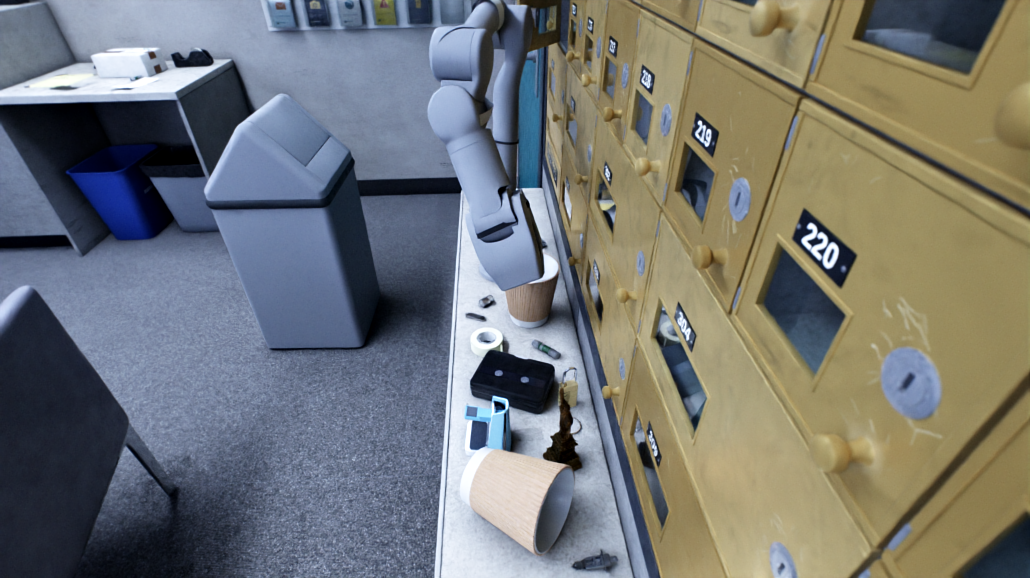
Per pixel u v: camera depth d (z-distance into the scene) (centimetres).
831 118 21.4
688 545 40.1
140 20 238.1
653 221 45.8
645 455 57.7
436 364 183.4
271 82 257.0
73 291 223.6
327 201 153.3
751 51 27.9
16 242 253.1
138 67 219.3
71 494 99.4
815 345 28.9
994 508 15.1
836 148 21.3
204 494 143.0
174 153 261.0
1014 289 14.3
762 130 27.0
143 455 131.1
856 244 20.4
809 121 23.1
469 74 63.9
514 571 57.3
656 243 44.8
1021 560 19.2
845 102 20.6
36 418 93.9
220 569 126.3
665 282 43.2
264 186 149.5
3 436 85.7
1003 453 14.7
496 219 66.7
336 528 134.4
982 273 15.2
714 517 35.0
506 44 81.6
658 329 51.3
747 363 29.6
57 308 213.8
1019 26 13.9
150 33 241.5
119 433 119.9
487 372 78.1
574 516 62.5
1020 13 13.8
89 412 109.9
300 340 186.9
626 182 54.3
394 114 269.2
